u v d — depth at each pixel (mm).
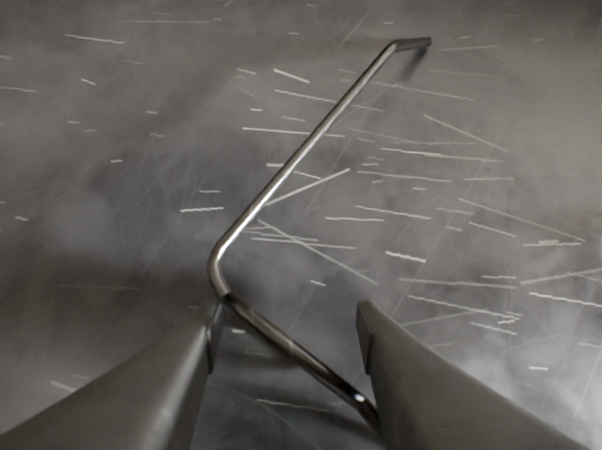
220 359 136
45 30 174
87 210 151
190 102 165
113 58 170
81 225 149
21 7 177
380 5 181
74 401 73
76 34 174
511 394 134
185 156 158
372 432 130
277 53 172
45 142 159
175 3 179
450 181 156
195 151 159
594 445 130
